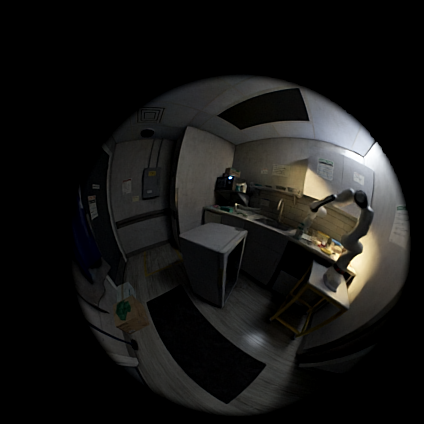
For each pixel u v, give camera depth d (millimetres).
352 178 334
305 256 1323
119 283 570
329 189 607
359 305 207
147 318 534
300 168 921
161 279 1099
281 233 905
